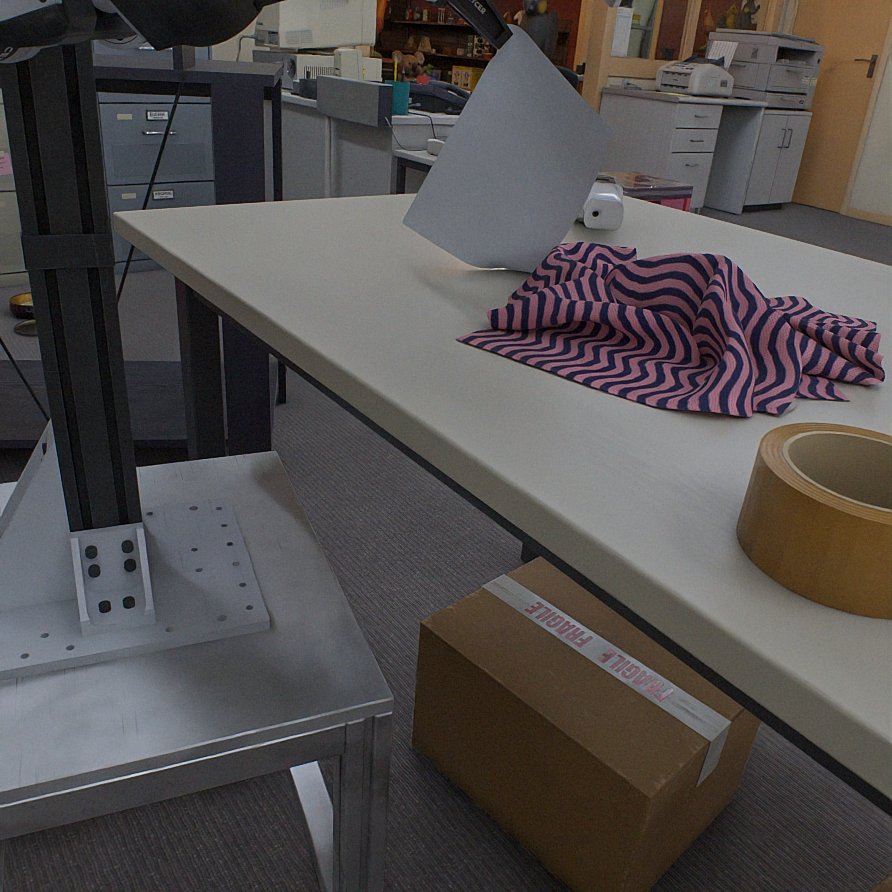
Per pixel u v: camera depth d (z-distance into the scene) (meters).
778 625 0.340
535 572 1.211
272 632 0.707
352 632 0.715
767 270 0.924
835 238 5.088
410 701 1.281
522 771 1.011
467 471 0.465
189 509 0.859
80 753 0.574
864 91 5.655
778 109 5.503
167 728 0.602
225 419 1.889
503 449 0.469
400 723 1.238
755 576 0.371
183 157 3.205
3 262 2.967
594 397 0.548
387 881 1.000
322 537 1.675
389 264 0.820
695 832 1.070
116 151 3.045
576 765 0.933
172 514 0.845
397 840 1.054
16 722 0.594
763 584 0.366
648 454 0.476
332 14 3.211
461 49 8.687
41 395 1.934
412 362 0.581
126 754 0.577
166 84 1.757
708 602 0.351
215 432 1.050
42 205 0.572
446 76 9.331
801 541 0.353
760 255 0.994
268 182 3.374
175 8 0.391
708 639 0.345
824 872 1.049
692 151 4.982
